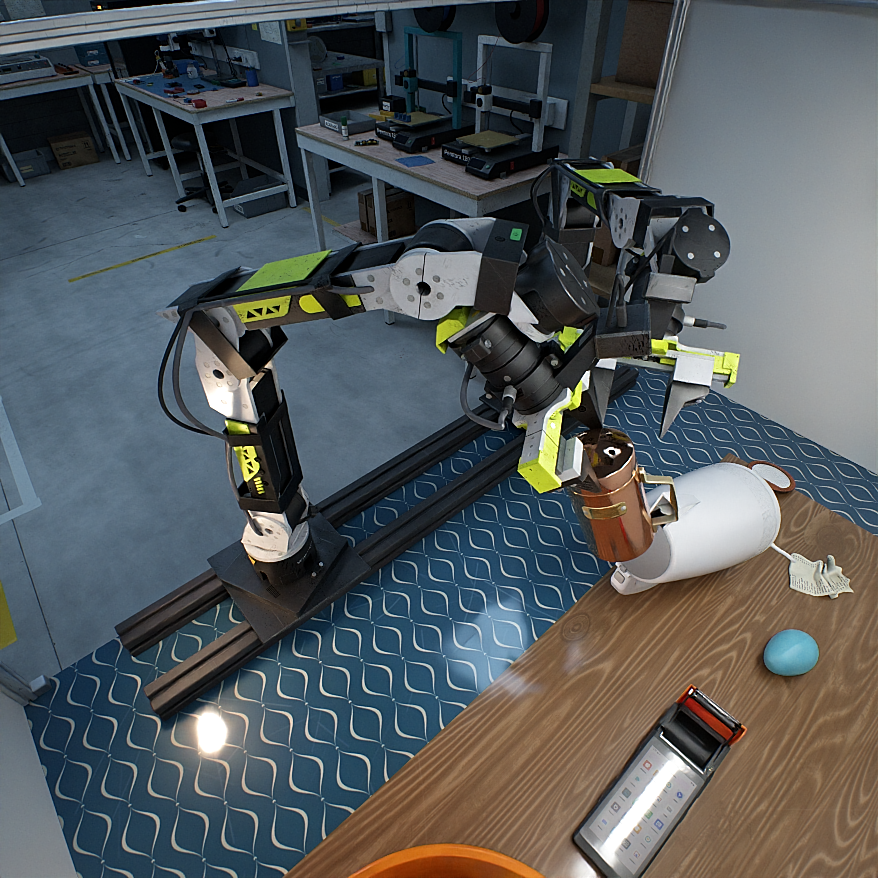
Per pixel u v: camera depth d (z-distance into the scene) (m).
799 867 0.580
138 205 4.269
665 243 0.527
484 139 2.129
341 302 0.431
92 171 4.975
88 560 1.808
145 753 0.676
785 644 0.720
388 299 0.428
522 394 0.460
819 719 0.697
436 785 0.650
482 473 0.986
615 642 0.782
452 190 2.011
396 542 0.869
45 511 1.965
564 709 0.714
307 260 0.477
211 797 0.640
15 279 3.356
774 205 0.940
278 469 0.645
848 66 0.771
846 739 0.677
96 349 2.749
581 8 1.948
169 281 3.287
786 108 0.857
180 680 0.713
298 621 0.795
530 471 0.434
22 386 2.527
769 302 1.026
